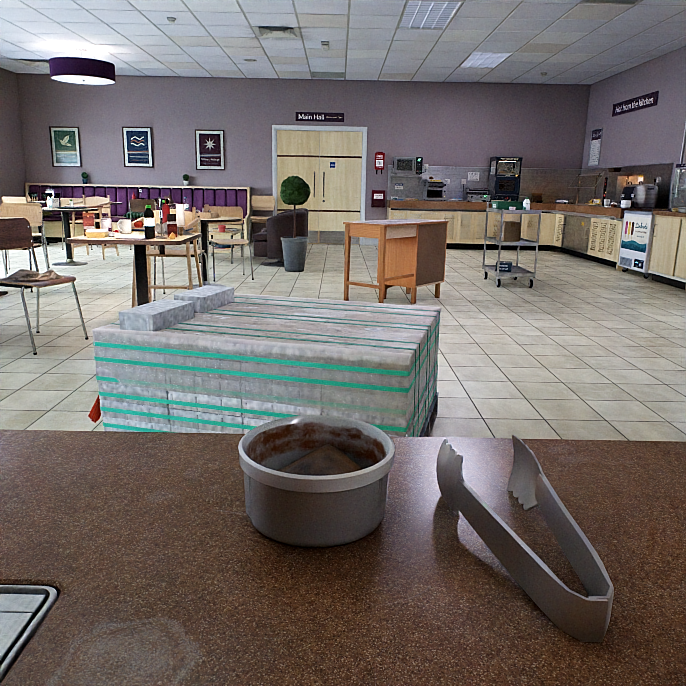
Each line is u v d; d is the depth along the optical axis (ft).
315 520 0.984
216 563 0.960
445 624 0.835
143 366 7.616
